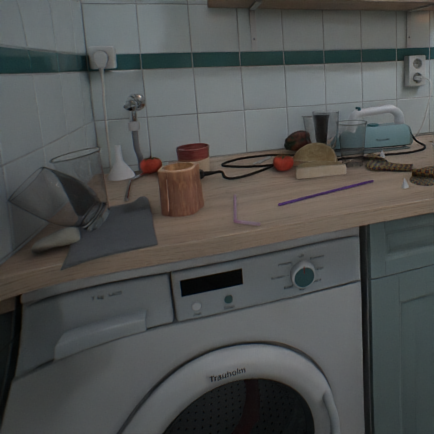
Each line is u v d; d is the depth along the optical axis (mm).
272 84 1321
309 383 778
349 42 1400
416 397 930
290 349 811
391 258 856
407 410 931
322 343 826
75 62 1019
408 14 1457
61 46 924
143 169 1084
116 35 1146
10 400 649
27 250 654
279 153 1290
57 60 894
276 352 763
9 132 660
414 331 904
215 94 1262
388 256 856
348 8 1335
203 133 1264
